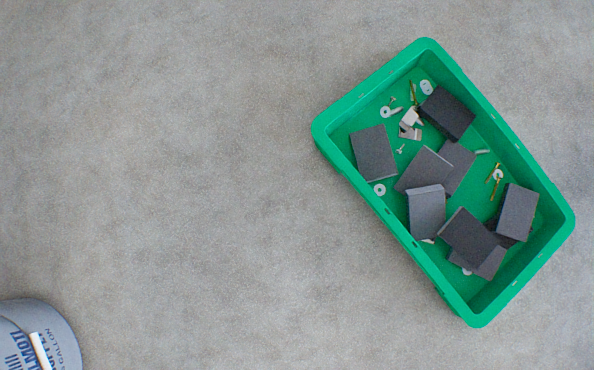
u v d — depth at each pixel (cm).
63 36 81.1
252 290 73.0
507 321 71.6
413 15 81.0
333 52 79.7
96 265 73.5
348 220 74.8
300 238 74.3
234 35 80.4
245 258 73.8
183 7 81.6
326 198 75.4
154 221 74.8
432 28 80.6
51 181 76.1
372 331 71.7
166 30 80.7
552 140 77.0
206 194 75.6
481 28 80.7
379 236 74.3
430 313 72.1
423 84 78.4
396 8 81.2
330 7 81.2
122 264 73.6
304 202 75.3
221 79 78.9
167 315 72.2
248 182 75.9
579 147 76.7
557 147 76.7
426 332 71.6
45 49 80.7
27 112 78.4
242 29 80.6
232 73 79.1
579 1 82.5
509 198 69.0
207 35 80.4
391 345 71.3
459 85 71.4
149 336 71.6
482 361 70.5
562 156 76.5
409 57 71.0
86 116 78.1
